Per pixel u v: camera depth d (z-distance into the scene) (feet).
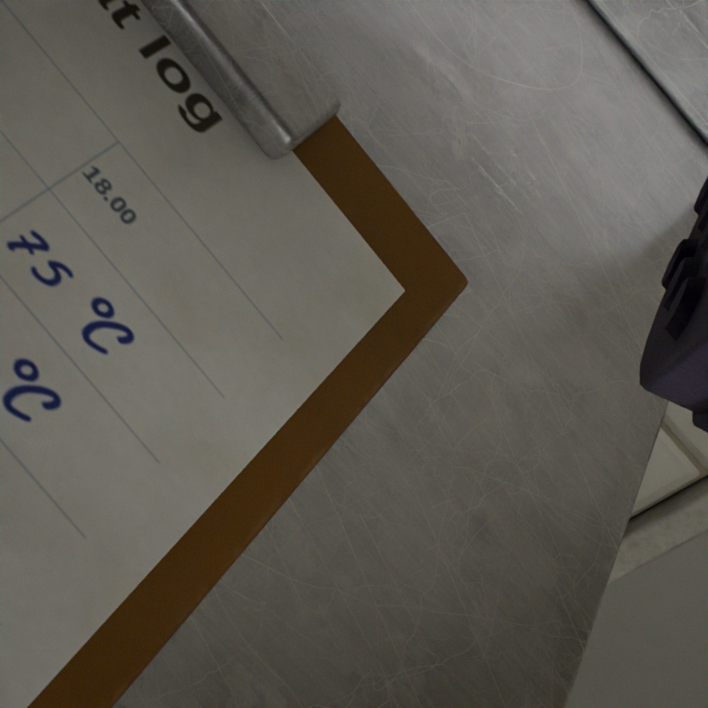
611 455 1.638
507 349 1.596
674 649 5.332
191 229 1.328
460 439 1.475
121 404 1.185
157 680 1.112
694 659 5.319
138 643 1.097
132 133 1.332
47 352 1.159
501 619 1.398
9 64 1.268
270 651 1.196
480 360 1.555
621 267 1.831
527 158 1.797
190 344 1.264
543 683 1.397
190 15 1.408
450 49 1.790
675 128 2.100
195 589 1.154
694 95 2.107
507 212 1.715
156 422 1.201
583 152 1.895
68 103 1.295
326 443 1.324
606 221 1.856
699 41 2.070
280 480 1.266
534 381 1.603
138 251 1.272
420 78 1.717
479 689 1.337
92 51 1.344
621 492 1.619
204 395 1.249
